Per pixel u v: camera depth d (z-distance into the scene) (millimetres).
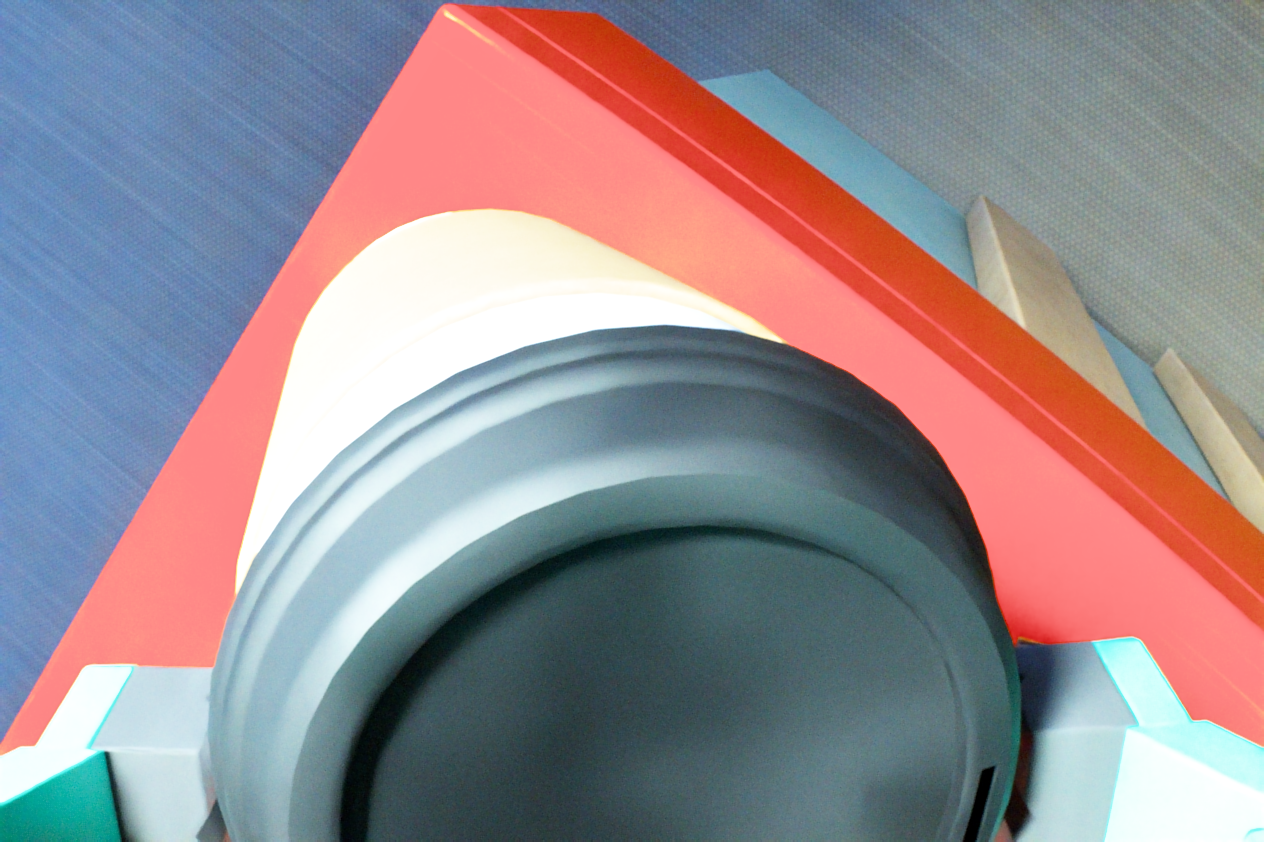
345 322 149
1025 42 1047
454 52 340
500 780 105
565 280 125
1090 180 1051
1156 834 102
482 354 113
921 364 312
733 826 107
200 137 1373
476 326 122
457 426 103
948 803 105
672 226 329
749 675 102
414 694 103
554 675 102
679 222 328
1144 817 103
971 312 398
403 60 1272
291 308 374
